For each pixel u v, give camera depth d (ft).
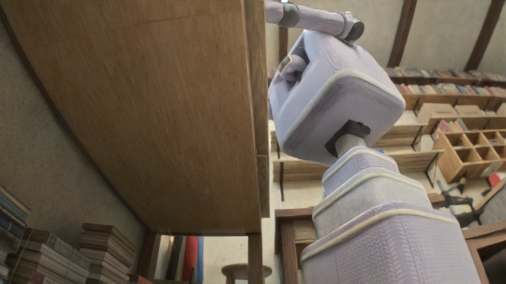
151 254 3.786
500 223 3.495
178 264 4.795
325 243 1.789
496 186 4.360
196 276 4.571
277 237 4.711
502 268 3.874
